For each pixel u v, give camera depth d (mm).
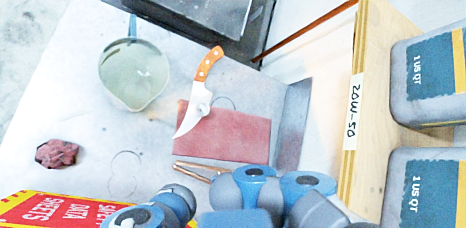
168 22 762
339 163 511
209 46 848
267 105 728
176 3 638
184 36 813
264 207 103
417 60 256
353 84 272
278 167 677
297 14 872
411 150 246
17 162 454
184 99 620
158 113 587
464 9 379
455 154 208
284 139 695
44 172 472
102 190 513
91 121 522
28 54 1210
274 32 991
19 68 1186
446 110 225
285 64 835
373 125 258
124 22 579
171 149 589
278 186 104
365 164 245
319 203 86
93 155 515
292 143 658
